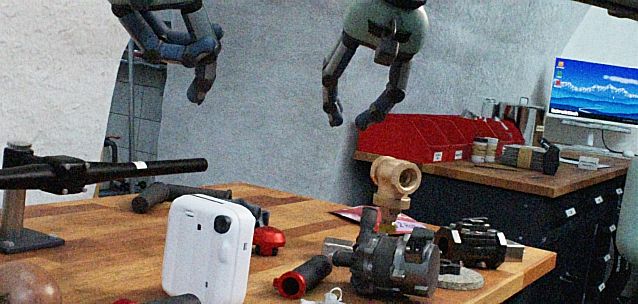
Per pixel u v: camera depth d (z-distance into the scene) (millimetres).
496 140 3171
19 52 1613
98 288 976
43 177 1031
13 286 745
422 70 3351
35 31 1628
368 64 2936
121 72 3907
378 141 2919
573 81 4805
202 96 812
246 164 3141
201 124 3230
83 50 1767
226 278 917
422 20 878
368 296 1100
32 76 1667
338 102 962
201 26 759
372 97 3059
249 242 933
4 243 1071
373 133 2927
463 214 2800
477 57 3826
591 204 3308
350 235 1476
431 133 3029
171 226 958
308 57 2997
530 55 4537
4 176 985
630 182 637
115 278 1025
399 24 865
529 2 4029
